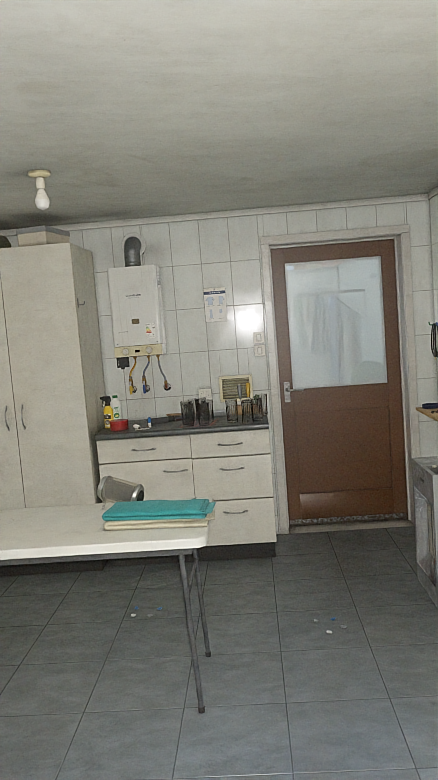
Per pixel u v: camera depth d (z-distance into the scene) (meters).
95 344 4.454
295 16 1.667
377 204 4.444
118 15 1.589
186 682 2.837
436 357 4.520
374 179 3.797
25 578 4.216
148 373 4.624
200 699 2.598
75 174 3.132
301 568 4.026
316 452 4.804
